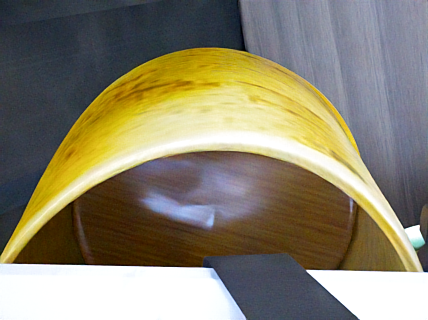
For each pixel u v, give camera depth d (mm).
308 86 251
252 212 256
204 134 140
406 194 425
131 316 106
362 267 235
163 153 139
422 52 408
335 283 114
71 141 193
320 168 140
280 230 257
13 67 293
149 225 256
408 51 410
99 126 177
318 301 98
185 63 214
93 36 335
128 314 106
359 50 418
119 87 218
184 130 143
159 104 169
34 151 299
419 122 416
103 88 338
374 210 142
